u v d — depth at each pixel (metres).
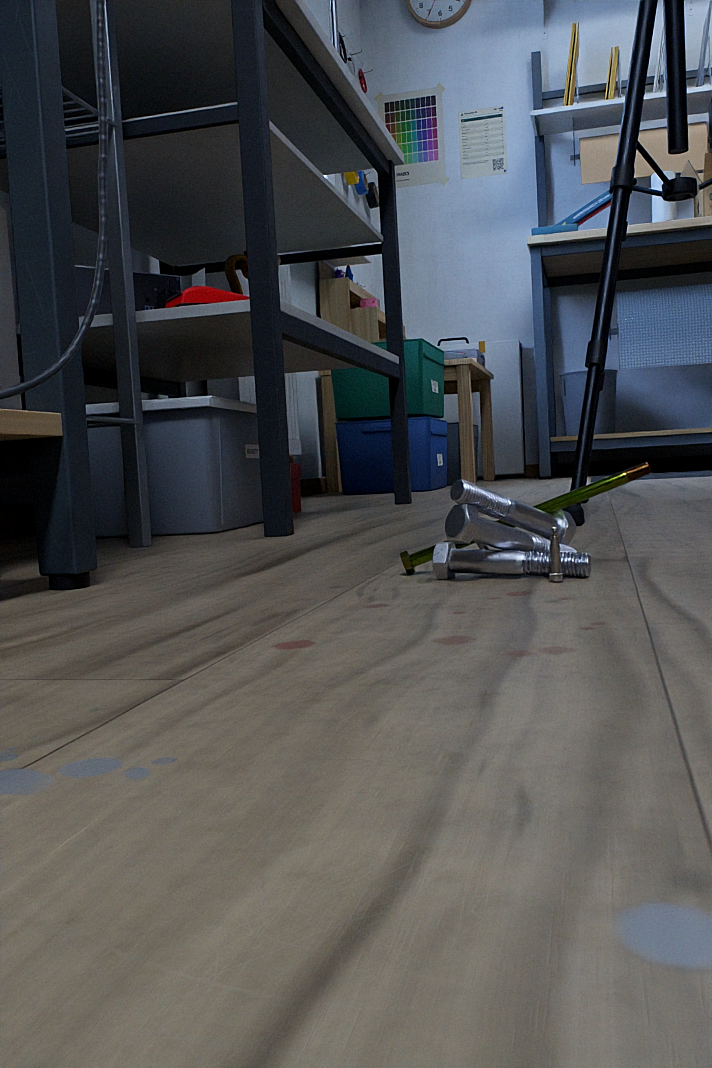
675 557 0.754
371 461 2.949
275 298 1.238
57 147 0.751
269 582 0.737
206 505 1.381
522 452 4.174
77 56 1.442
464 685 0.362
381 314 3.476
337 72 1.553
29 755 0.301
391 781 0.257
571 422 4.001
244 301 1.271
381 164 1.940
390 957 0.165
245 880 0.199
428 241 4.351
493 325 4.311
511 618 0.508
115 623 0.569
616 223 1.209
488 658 0.409
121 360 1.180
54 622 0.587
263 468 1.248
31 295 0.746
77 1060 0.141
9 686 0.406
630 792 0.239
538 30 4.164
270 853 0.213
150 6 1.302
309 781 0.261
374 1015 0.148
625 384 4.194
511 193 4.246
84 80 1.530
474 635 0.465
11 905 0.194
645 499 1.689
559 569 0.644
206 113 1.238
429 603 0.579
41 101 0.733
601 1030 0.141
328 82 1.559
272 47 1.449
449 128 4.288
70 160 1.408
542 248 3.546
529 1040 0.139
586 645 0.425
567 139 4.171
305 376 3.316
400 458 2.057
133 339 1.185
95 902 0.193
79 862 0.214
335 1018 0.148
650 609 0.513
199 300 1.376
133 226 1.794
